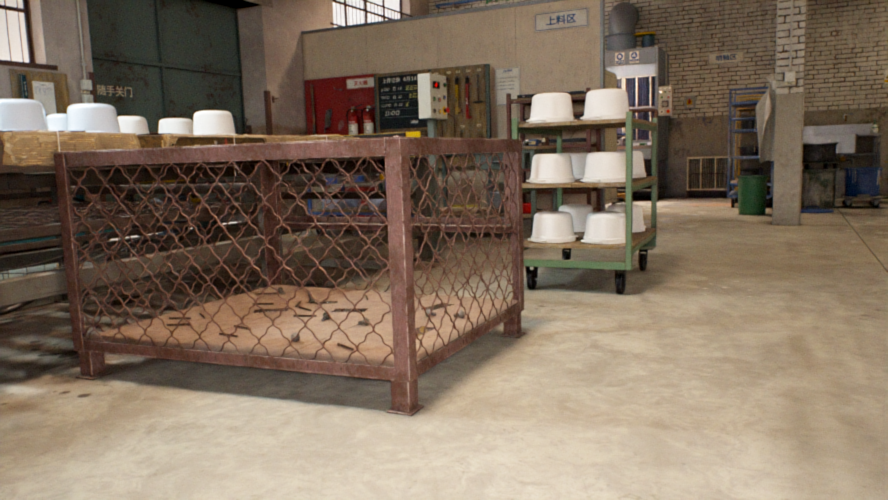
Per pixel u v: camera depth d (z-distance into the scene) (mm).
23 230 2483
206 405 2176
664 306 3331
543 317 3190
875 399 2039
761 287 3701
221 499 1565
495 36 7936
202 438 1916
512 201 2861
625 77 10676
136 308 3992
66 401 2257
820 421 1892
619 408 2036
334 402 2165
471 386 2272
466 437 1863
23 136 2321
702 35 10383
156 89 7556
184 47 7889
